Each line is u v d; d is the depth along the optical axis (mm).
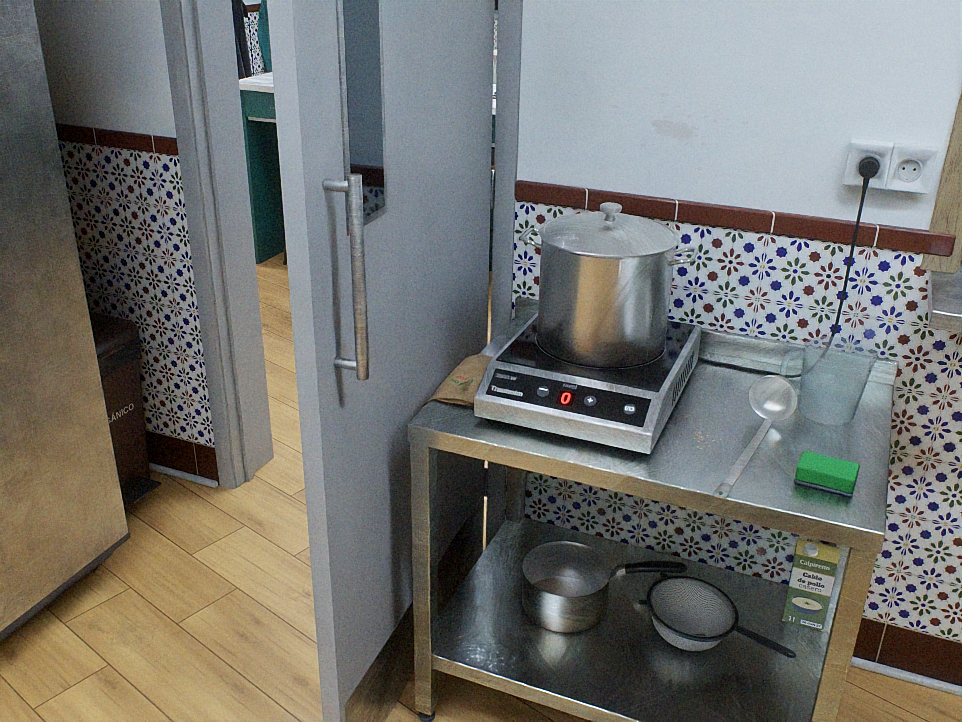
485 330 2300
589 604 2034
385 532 1891
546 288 1766
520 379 1744
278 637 2318
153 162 2518
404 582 2046
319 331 1483
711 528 2283
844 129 1817
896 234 1841
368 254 1606
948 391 1929
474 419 1774
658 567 2068
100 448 2336
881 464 1649
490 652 2002
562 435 1724
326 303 1490
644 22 1885
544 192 2099
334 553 1675
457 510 2325
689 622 2092
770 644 1947
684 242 2025
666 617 2094
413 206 1755
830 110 1813
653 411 1651
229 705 2118
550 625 2055
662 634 2005
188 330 2714
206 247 2569
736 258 1994
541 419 1703
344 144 1453
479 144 2041
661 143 1967
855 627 1553
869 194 1846
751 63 1836
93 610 2397
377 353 1709
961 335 1876
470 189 2034
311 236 1409
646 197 2013
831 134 1830
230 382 2777
